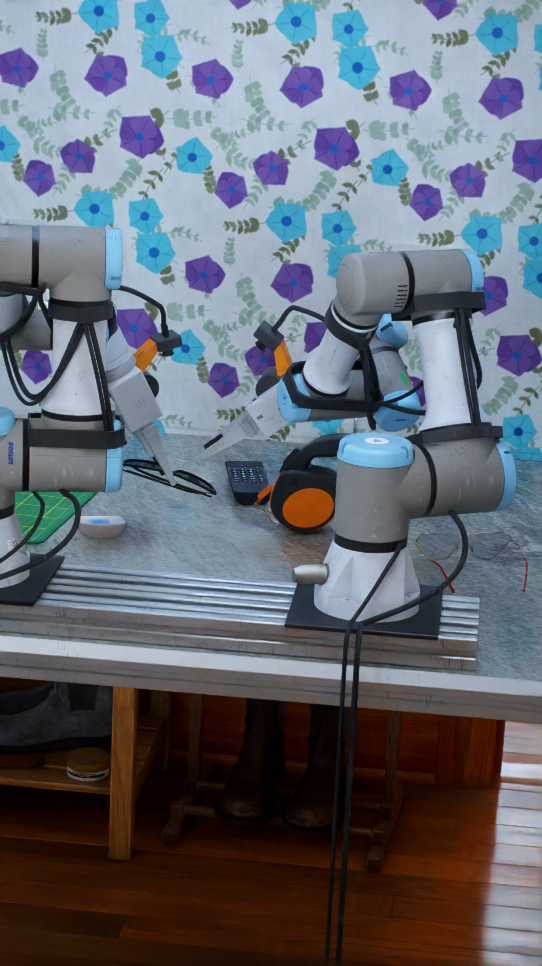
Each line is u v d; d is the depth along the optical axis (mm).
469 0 3166
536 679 2424
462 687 2432
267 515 2997
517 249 3262
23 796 3978
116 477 2501
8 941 3440
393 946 3483
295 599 2515
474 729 4091
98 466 2491
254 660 2453
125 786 3698
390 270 2470
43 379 3410
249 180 3280
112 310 2483
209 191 3293
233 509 3018
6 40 3263
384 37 3196
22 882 3642
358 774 4133
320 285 3314
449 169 3240
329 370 2585
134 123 3276
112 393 2752
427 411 2513
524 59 3181
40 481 2494
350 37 3201
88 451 2486
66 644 2475
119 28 3238
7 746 3868
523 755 4267
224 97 3249
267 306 3333
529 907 3639
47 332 2634
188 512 2993
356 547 2448
